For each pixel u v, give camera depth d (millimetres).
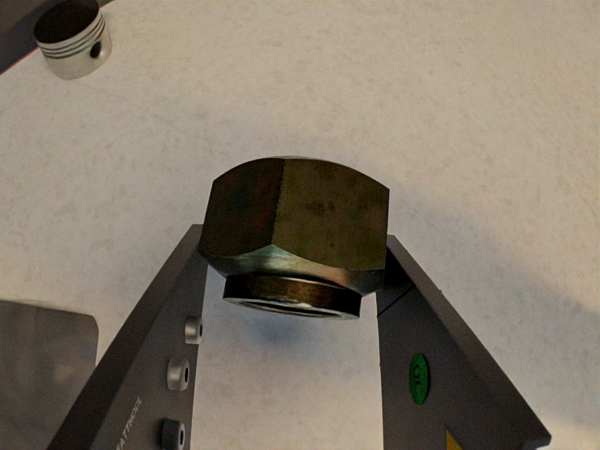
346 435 164
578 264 211
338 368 176
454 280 199
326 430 164
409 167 223
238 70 239
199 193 203
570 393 178
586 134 257
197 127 219
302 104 233
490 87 260
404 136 231
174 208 198
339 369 176
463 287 198
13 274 173
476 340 54
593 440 168
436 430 55
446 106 246
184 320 75
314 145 222
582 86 282
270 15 263
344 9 275
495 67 270
